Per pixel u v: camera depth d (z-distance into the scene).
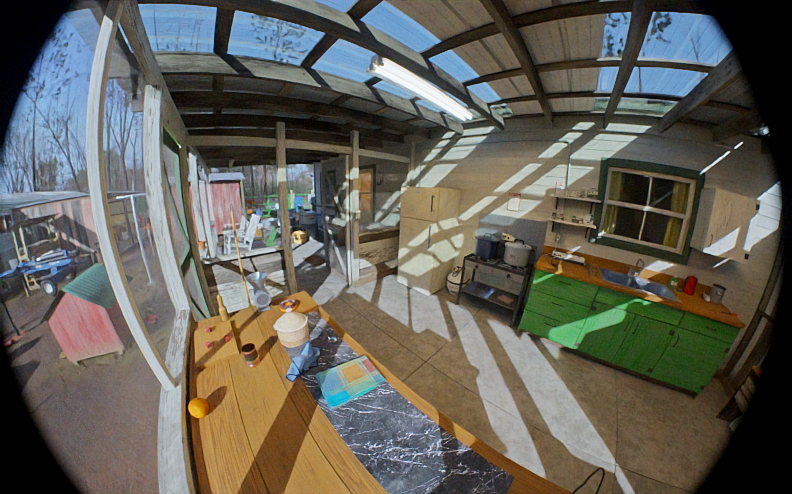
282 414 0.532
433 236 2.703
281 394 0.607
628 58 0.490
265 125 2.020
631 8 0.277
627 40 0.436
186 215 1.523
